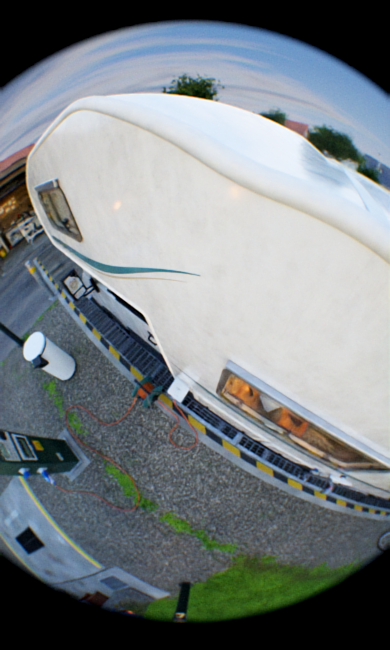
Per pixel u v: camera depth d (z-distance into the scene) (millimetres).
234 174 178
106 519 1066
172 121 157
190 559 779
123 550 807
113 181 321
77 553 595
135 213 367
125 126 186
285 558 591
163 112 172
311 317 266
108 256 660
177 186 250
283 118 15340
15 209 4325
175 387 1592
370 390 245
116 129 197
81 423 1723
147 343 2066
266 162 200
